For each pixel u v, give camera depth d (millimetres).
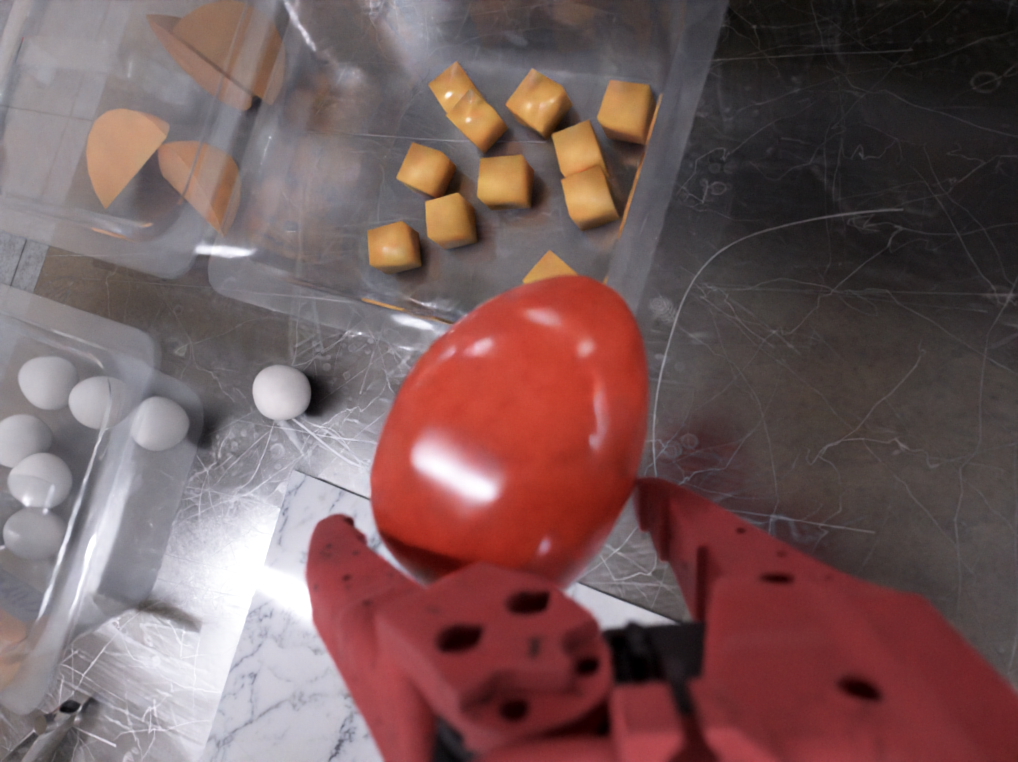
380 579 120
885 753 63
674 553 141
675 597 266
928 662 83
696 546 125
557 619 83
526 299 136
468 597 90
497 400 126
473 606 87
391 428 137
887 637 88
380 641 92
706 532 128
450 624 83
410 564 137
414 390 134
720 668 74
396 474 134
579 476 122
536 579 91
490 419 125
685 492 146
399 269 327
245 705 324
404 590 116
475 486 125
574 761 64
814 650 75
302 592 323
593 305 134
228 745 324
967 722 75
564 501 122
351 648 108
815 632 78
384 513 137
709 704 64
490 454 124
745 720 65
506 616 84
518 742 71
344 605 114
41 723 344
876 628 89
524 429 123
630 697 65
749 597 85
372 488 141
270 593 329
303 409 327
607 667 79
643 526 156
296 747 311
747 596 85
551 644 79
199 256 382
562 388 124
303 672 316
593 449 123
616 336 132
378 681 97
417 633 83
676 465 274
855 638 81
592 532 126
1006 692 78
